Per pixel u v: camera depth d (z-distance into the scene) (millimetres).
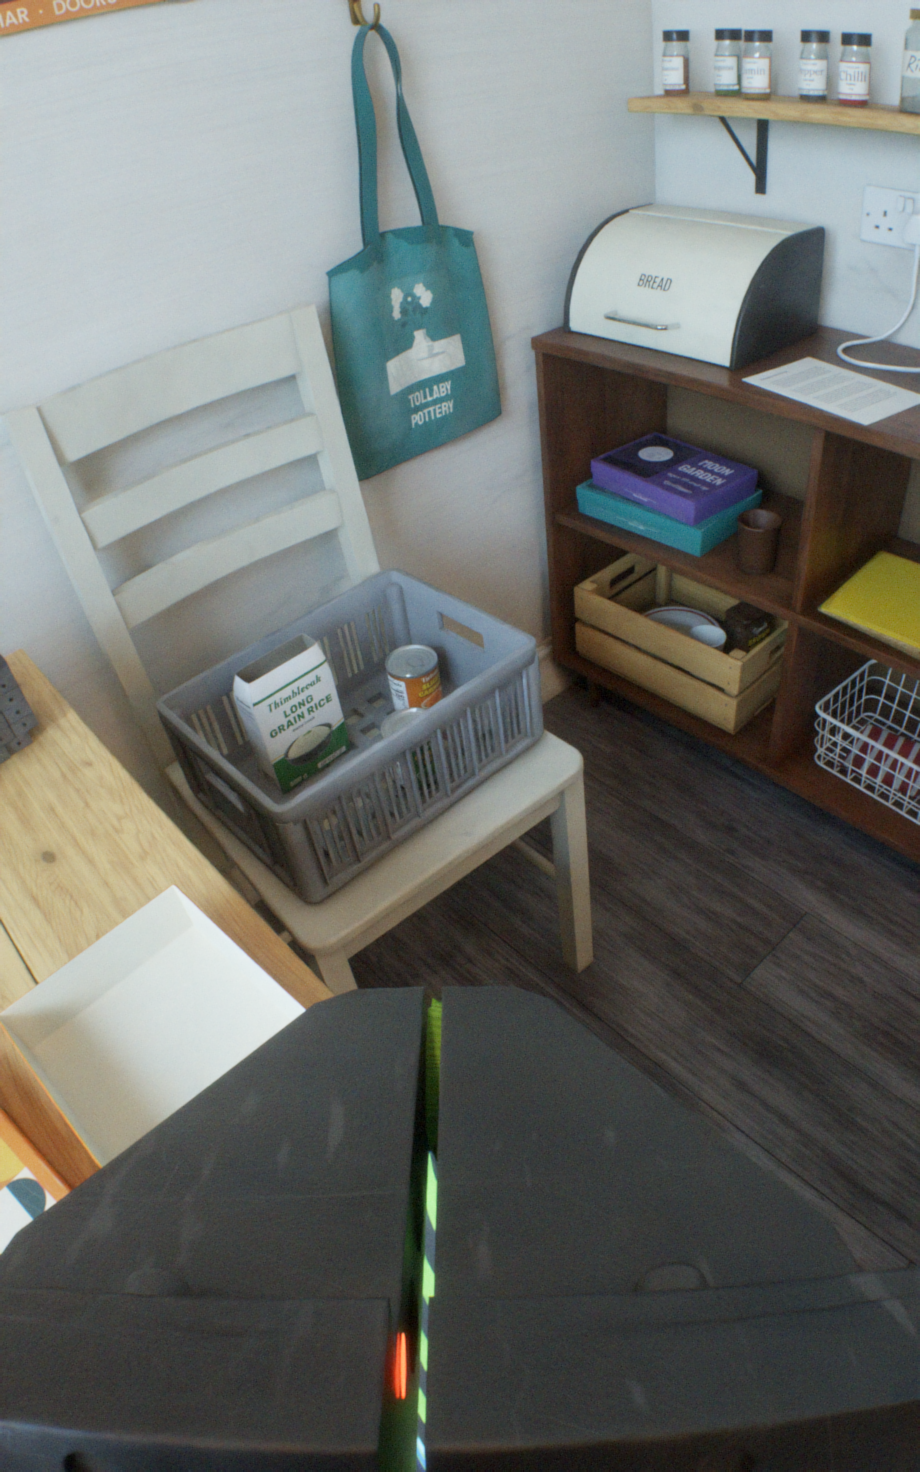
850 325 1345
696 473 1481
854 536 1337
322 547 1358
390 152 1106
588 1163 82
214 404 1124
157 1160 81
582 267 1342
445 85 1104
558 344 1363
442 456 1435
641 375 1275
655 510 1488
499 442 1506
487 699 1047
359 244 1148
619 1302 54
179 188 951
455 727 1029
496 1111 92
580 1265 67
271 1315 53
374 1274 66
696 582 1837
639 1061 1304
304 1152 84
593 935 1480
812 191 1259
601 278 1320
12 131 795
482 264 1301
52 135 825
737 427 1599
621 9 1217
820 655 1454
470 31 1082
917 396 1115
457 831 1063
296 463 1254
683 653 1584
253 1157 83
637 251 1284
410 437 1322
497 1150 84
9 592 1049
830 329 1339
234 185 993
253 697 1017
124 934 582
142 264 969
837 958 1396
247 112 954
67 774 768
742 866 1555
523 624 1783
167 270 993
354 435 1259
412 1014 117
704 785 1708
